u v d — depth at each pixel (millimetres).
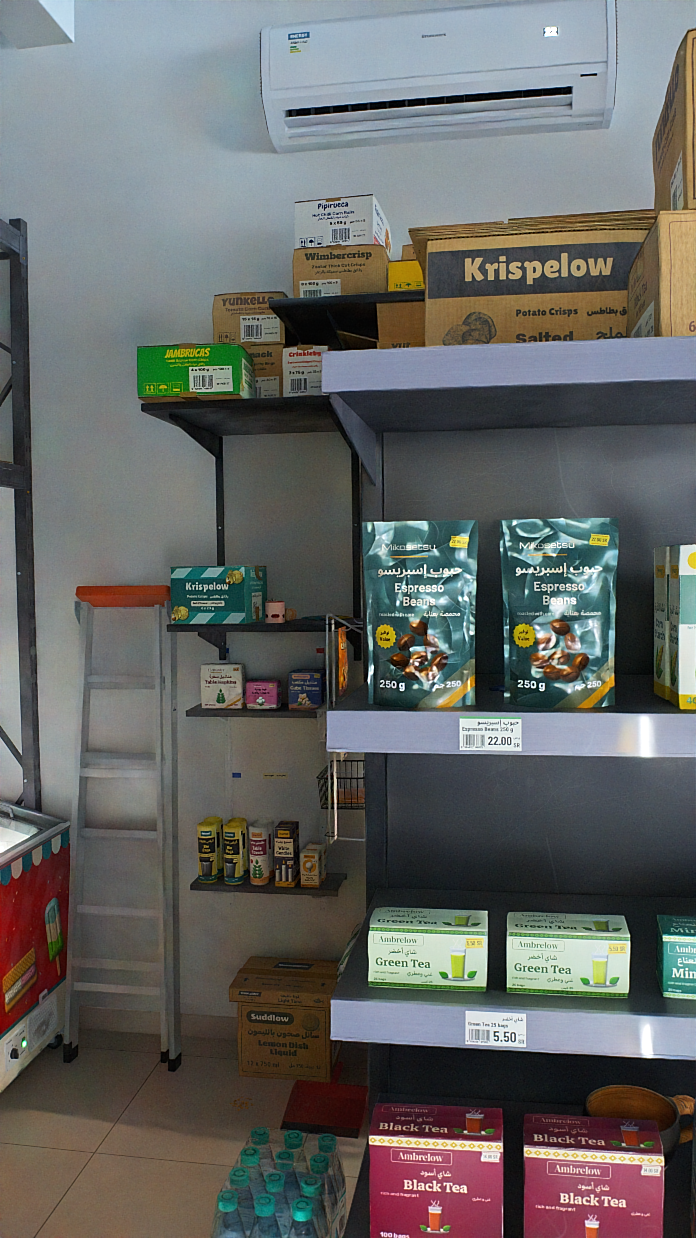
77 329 3442
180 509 3416
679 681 995
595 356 947
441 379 969
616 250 1396
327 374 988
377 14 3037
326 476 3328
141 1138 2860
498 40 2938
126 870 3517
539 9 2921
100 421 3446
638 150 3113
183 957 3500
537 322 1415
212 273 3355
